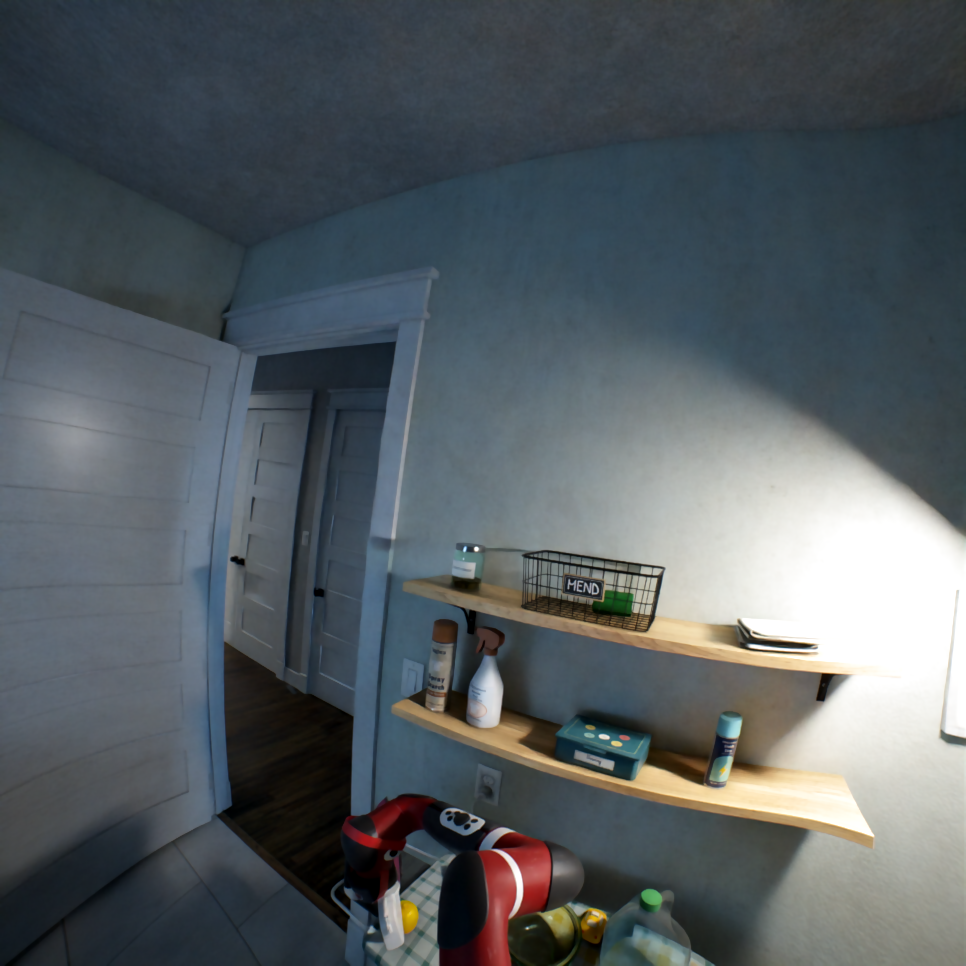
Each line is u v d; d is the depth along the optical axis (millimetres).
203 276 1892
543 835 1023
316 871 1558
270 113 1149
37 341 1155
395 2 782
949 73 735
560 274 1252
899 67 735
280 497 3896
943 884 649
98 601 1364
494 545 1221
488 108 1147
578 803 1004
